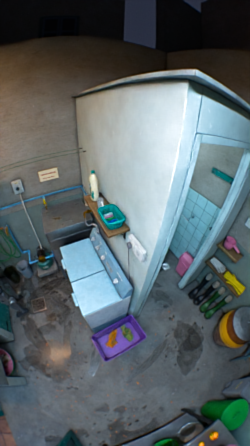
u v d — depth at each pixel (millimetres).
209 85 316
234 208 1159
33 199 1713
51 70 956
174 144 480
